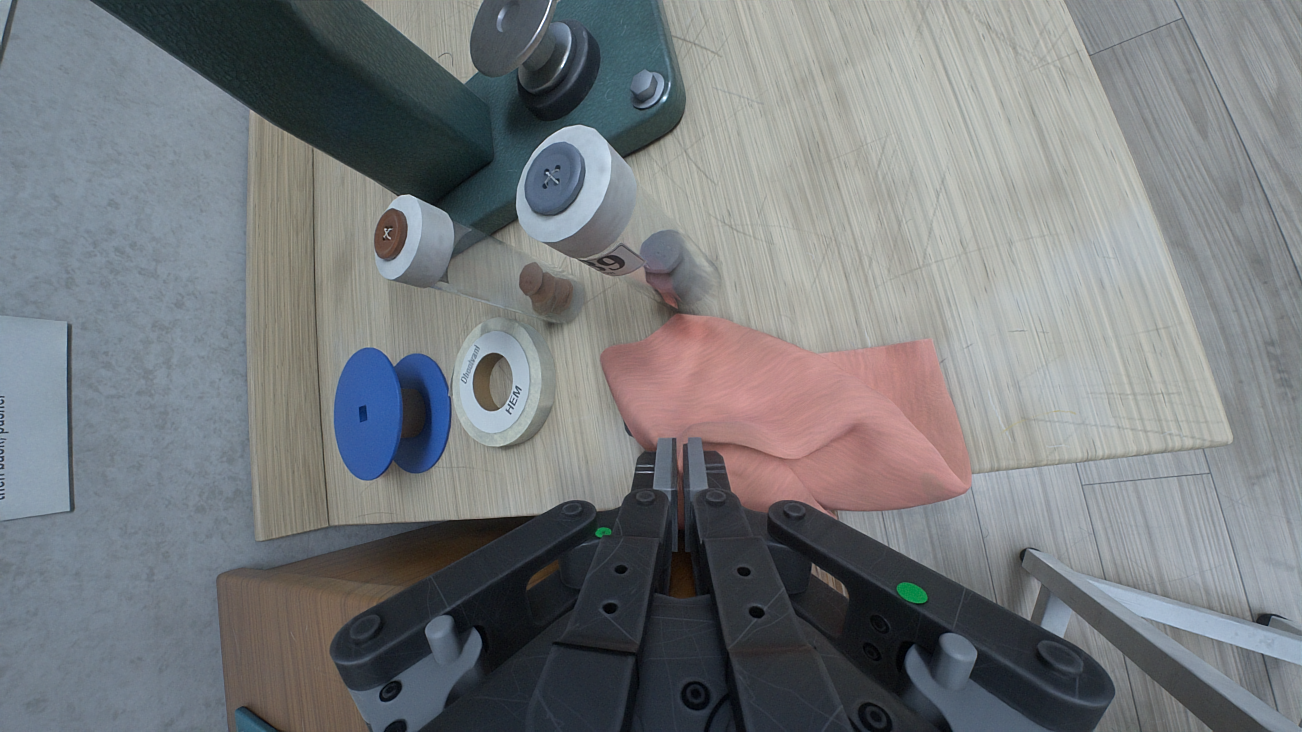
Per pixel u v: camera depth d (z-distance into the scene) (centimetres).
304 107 18.2
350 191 38.7
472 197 25.6
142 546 28.2
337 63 16.6
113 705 25.2
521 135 23.5
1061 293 12.8
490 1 18.9
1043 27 13.0
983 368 13.9
